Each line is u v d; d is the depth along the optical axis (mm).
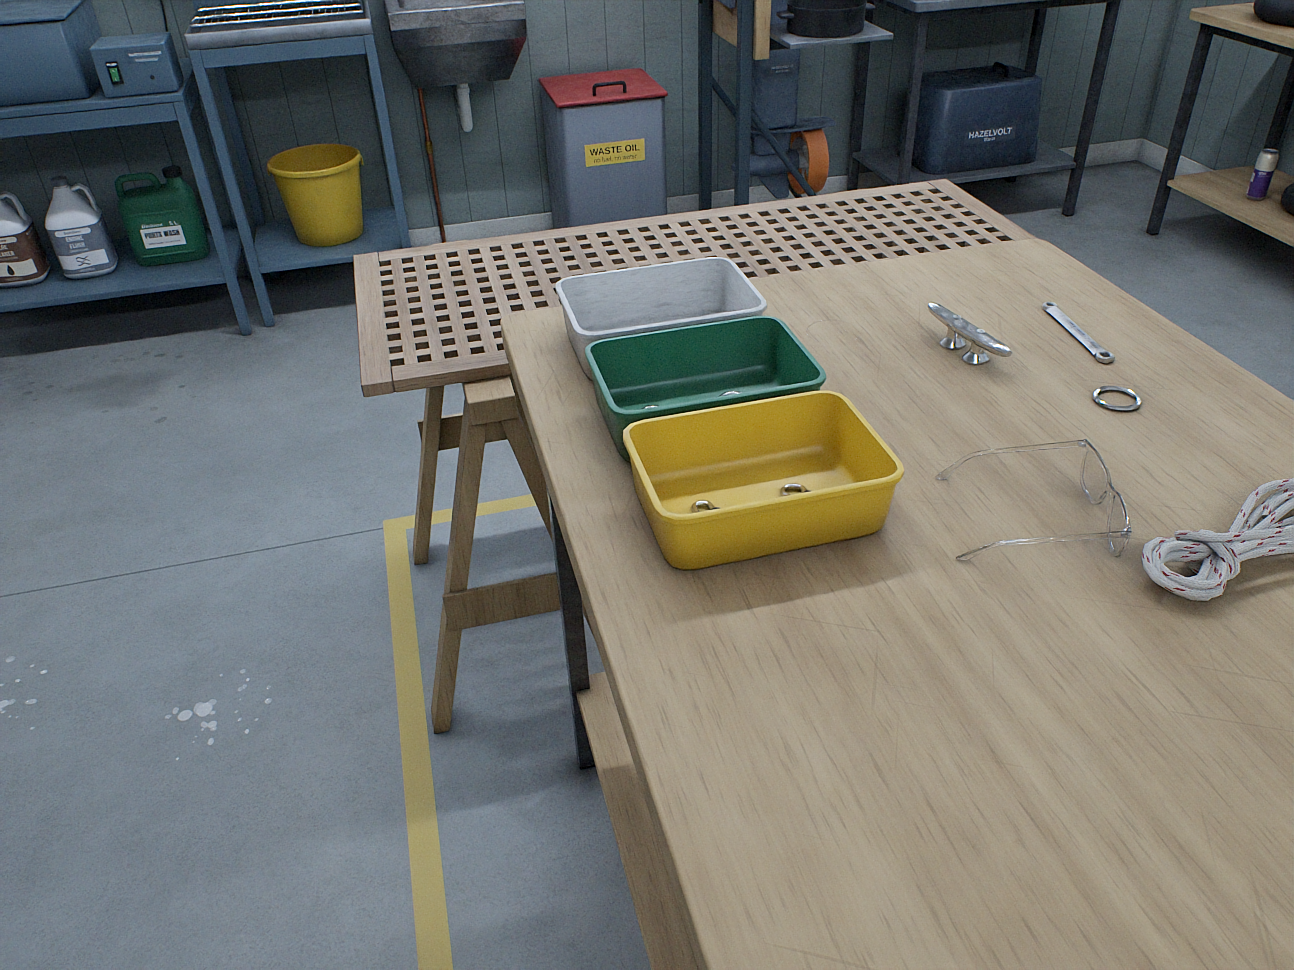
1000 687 773
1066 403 1101
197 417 2808
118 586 2230
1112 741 727
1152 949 601
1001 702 760
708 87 3464
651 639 827
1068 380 1141
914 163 3694
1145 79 4076
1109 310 1277
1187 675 776
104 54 2701
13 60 2673
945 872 647
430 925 1552
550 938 1529
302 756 1828
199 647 2066
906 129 3427
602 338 1128
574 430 1090
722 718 757
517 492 2469
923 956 603
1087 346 1194
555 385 1170
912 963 599
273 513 2432
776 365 1152
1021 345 1211
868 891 638
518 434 1544
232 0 2999
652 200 3440
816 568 892
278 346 3140
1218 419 1065
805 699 769
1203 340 2976
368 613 2132
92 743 1869
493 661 2006
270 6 3109
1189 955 598
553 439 1077
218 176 3393
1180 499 956
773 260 1778
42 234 3354
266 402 2863
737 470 1012
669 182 3808
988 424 1072
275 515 2425
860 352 1210
